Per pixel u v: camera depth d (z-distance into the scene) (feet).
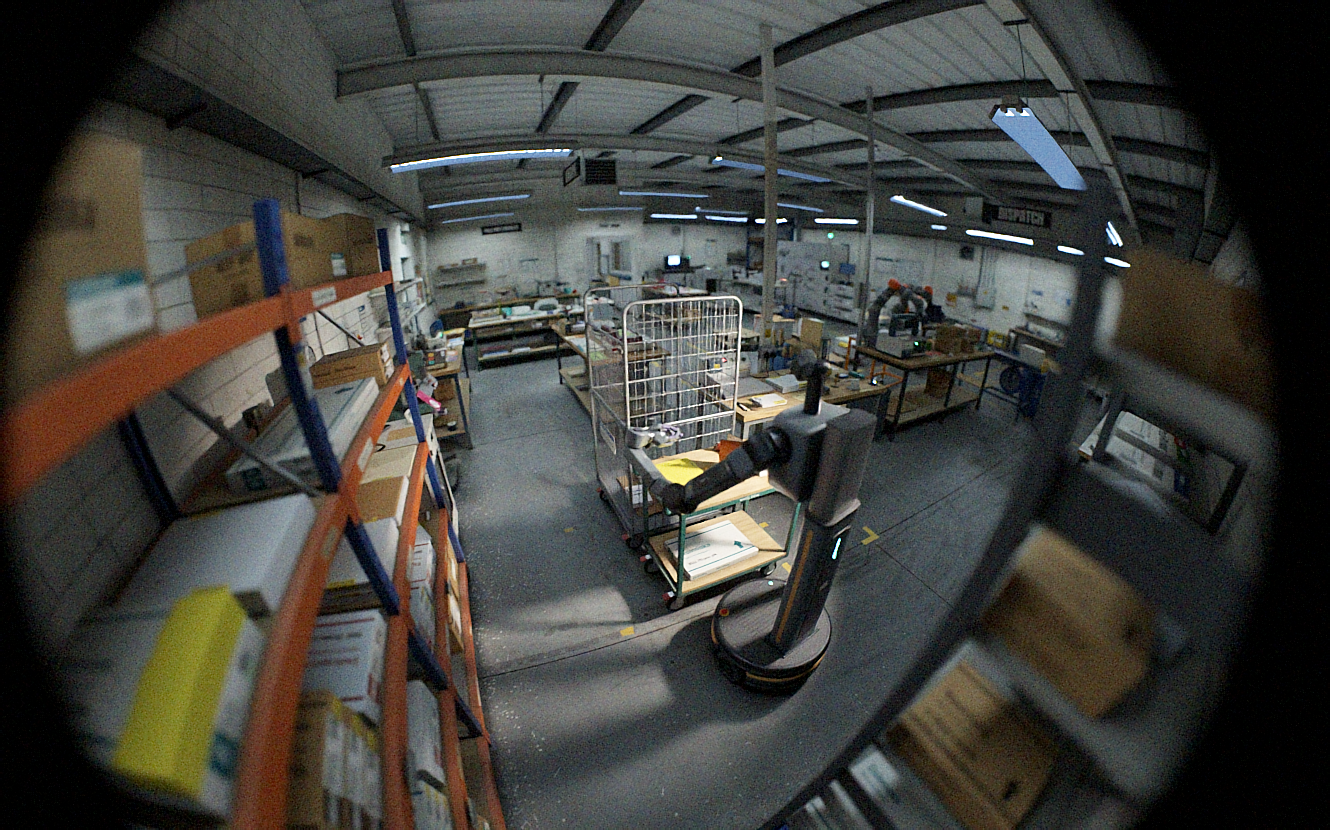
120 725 0.446
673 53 8.975
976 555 7.539
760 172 28.015
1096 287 0.597
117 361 0.626
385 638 2.968
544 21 6.616
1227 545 0.802
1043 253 18.445
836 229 36.045
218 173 2.737
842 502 4.240
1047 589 0.938
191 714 0.687
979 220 15.597
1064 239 16.507
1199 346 0.430
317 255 2.779
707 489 4.525
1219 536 0.973
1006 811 0.927
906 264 30.600
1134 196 7.881
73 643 0.560
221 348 1.294
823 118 11.056
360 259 4.155
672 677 5.941
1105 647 0.666
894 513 9.350
